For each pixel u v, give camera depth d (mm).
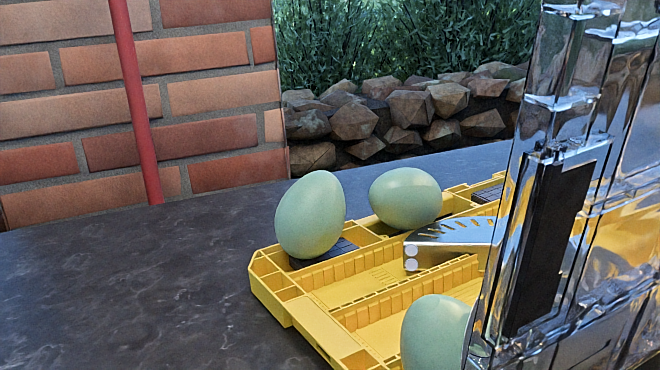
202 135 892
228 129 903
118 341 420
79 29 787
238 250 545
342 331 375
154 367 389
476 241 460
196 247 557
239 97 893
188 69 853
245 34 866
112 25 800
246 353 397
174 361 394
